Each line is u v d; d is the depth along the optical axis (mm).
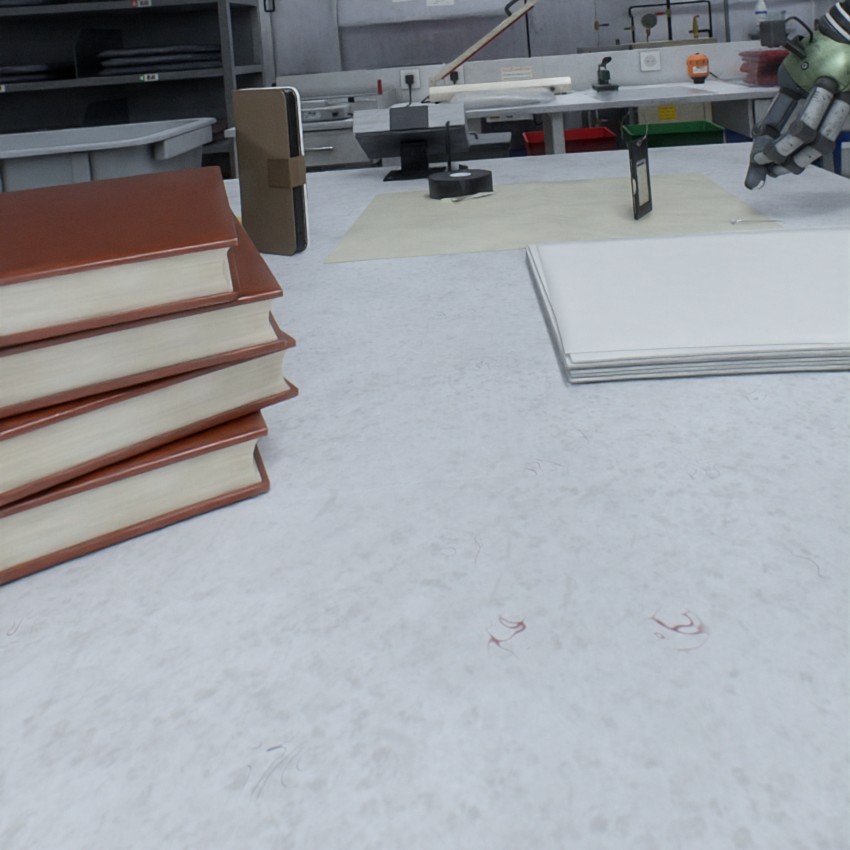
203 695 292
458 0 6474
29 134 886
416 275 734
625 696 275
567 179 1156
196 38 3784
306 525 374
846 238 716
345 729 272
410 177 1256
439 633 305
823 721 266
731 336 510
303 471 418
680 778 249
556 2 6453
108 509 380
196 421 402
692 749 257
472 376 509
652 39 6439
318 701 283
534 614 310
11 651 327
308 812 249
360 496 391
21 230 454
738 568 328
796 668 284
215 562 357
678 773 251
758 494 373
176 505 390
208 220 429
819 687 277
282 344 405
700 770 252
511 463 407
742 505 366
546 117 3687
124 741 280
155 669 306
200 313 392
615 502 371
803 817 240
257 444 451
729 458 402
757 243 713
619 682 280
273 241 857
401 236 884
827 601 311
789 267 641
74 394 375
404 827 242
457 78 3711
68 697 301
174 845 247
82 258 372
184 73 3345
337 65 6466
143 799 261
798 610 307
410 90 3722
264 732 275
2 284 359
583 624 304
